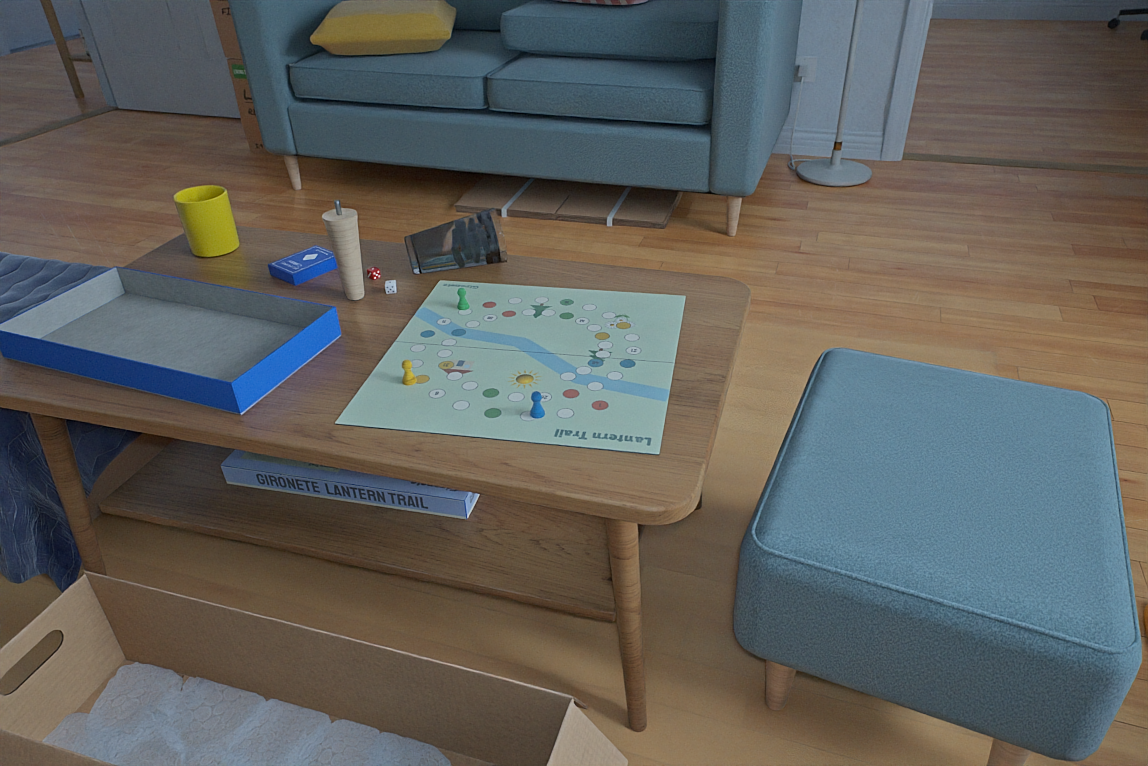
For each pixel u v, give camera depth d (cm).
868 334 194.7
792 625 94.5
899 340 192.1
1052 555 88.8
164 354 110.2
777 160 302.0
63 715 112.7
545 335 111.8
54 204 282.5
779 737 108.3
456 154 256.0
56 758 90.4
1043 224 245.6
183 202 131.5
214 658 113.9
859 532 92.4
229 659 112.7
